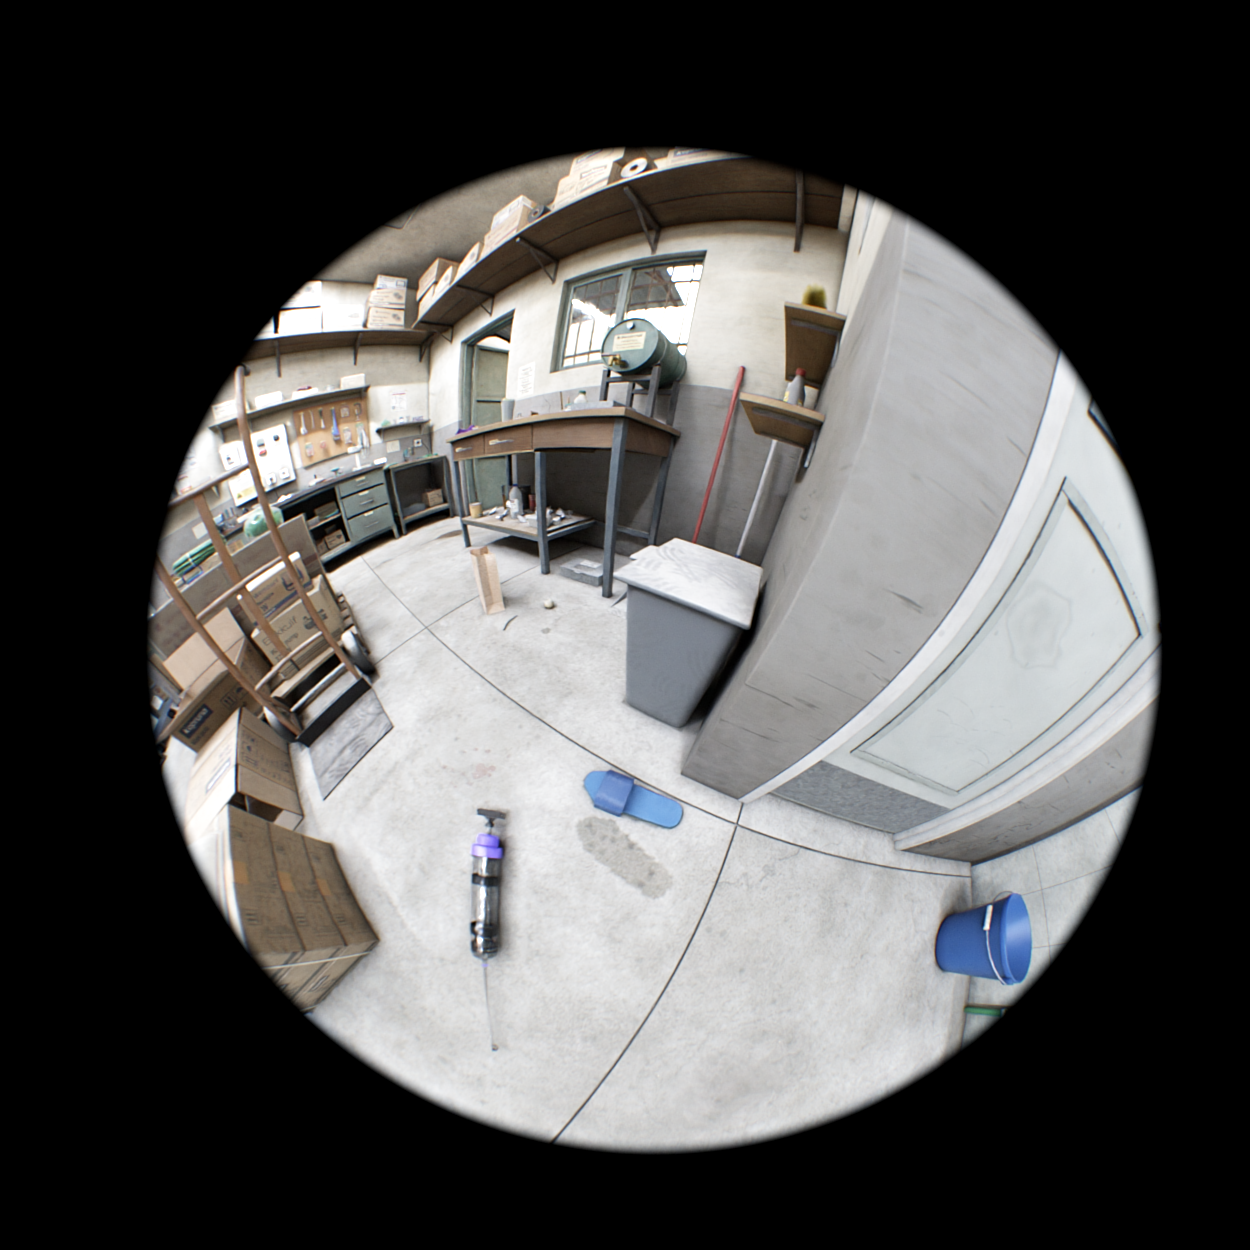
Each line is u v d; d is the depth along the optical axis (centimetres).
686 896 40.0
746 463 101.2
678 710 67.1
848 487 15.9
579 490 150.0
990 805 20.1
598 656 92.1
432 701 64.0
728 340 60.7
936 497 11.3
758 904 38.1
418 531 185.7
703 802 58.2
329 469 79.8
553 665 85.3
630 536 156.7
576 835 47.7
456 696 67.8
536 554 153.6
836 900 36.0
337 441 70.6
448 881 30.8
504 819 46.3
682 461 113.9
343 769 36.0
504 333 126.3
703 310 51.4
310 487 59.2
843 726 31.0
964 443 6.7
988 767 21.5
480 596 104.9
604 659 91.5
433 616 93.6
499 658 83.2
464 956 18.8
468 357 98.5
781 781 45.7
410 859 30.4
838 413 21.9
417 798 42.1
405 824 35.9
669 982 23.7
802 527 33.6
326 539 101.7
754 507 102.1
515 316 65.1
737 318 50.1
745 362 66.5
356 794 34.1
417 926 19.2
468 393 128.4
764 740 40.5
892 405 9.0
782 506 106.5
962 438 6.5
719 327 56.7
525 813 48.8
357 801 33.0
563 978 21.7
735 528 125.1
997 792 19.5
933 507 12.0
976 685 19.5
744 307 44.2
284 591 28.1
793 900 38.0
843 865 43.5
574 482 147.5
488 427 82.5
